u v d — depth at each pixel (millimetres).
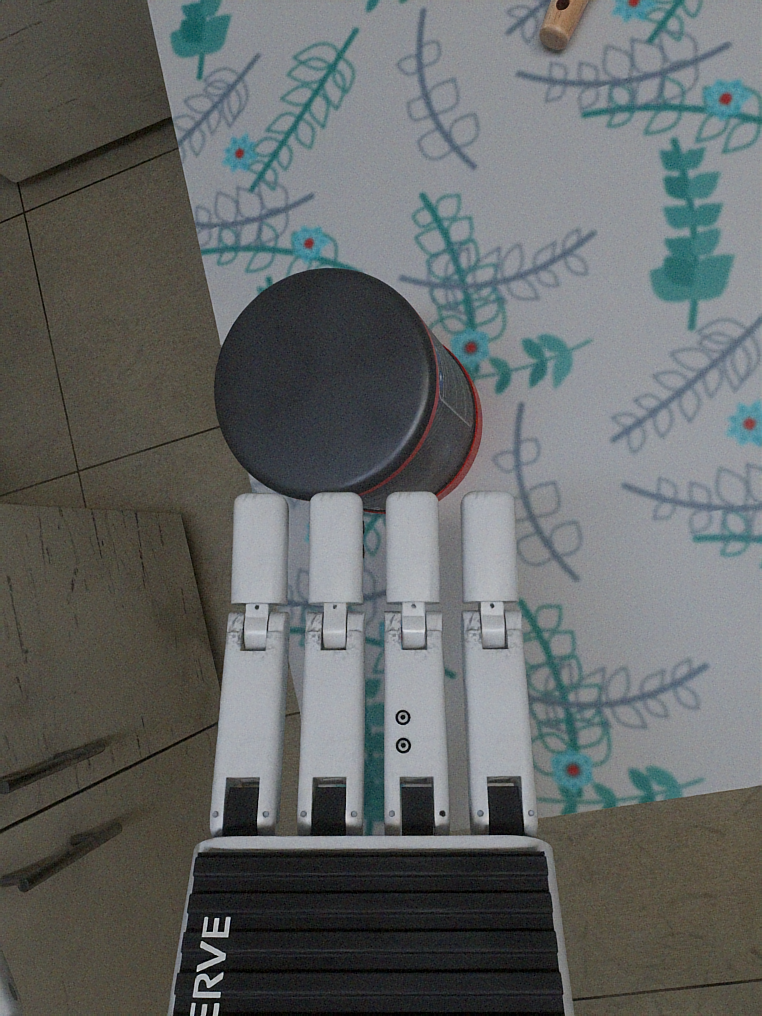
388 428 232
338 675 189
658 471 304
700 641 298
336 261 339
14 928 679
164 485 1218
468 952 147
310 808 176
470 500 201
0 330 1303
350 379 236
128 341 1240
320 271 239
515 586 197
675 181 304
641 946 1025
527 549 316
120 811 853
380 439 233
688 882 1012
